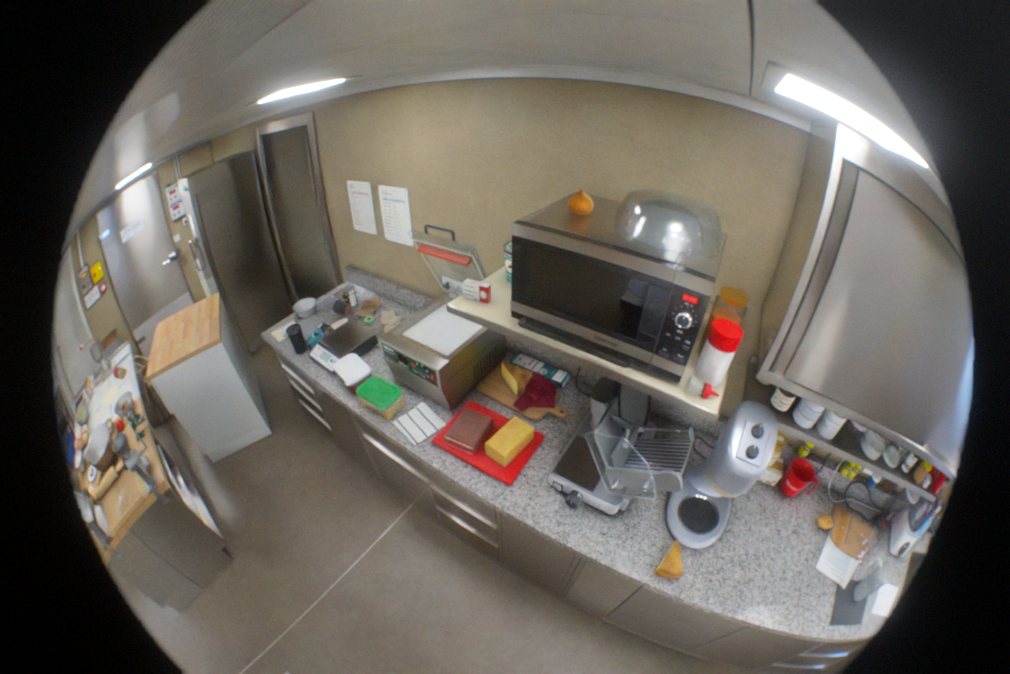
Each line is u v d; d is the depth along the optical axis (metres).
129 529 0.920
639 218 0.871
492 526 1.477
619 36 0.376
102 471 0.938
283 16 0.159
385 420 1.504
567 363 1.687
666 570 0.964
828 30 0.079
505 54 0.723
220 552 1.542
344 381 1.626
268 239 2.868
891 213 0.428
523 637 1.525
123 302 2.579
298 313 2.020
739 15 0.152
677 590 0.952
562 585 1.466
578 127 1.125
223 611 1.335
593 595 1.356
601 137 1.104
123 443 0.888
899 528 0.794
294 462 2.292
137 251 2.584
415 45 0.490
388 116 1.520
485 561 1.867
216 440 2.137
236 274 2.701
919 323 0.466
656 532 1.124
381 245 2.071
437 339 1.554
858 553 0.863
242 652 1.161
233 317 2.812
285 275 3.197
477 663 1.404
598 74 0.970
